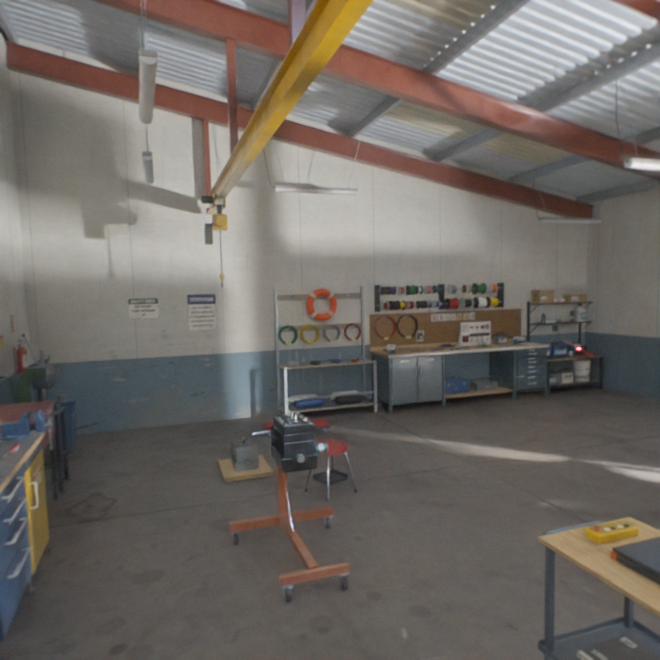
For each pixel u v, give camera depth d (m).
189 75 6.970
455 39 5.271
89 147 6.955
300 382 8.141
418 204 8.589
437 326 8.843
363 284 8.373
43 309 6.914
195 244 7.485
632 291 8.911
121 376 7.284
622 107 6.100
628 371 9.060
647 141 6.565
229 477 5.151
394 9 4.899
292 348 8.064
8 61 6.492
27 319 6.861
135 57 6.691
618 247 9.132
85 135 6.929
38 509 3.536
